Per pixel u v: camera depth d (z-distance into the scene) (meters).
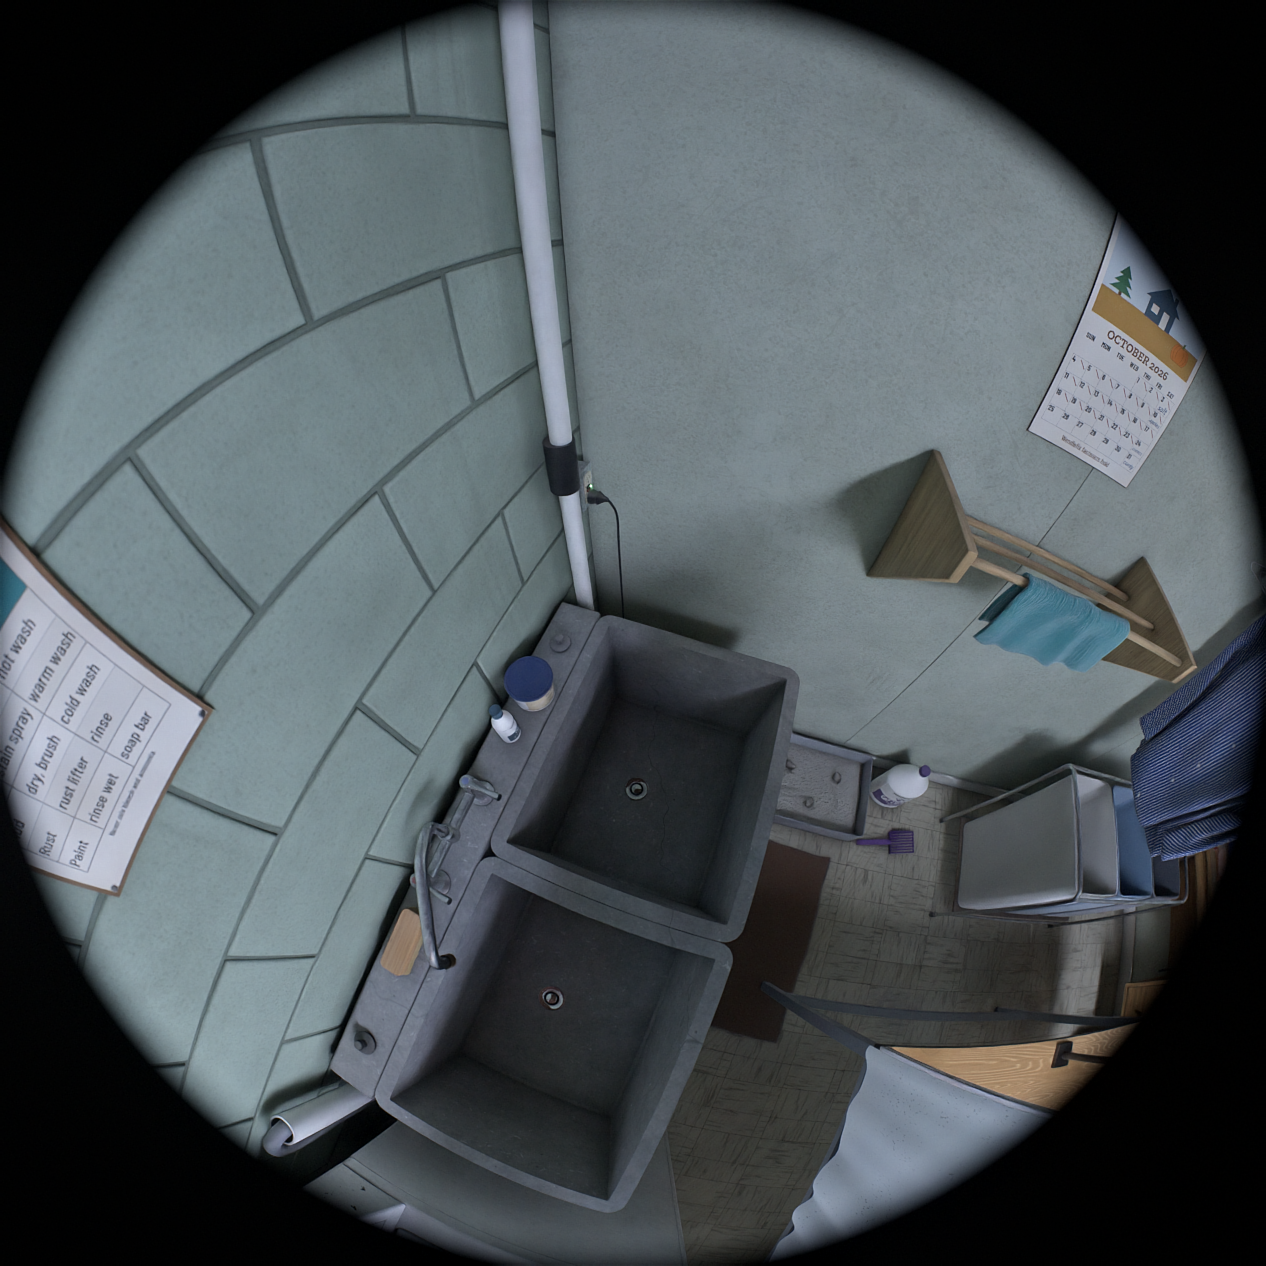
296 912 0.395
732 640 1.294
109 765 0.167
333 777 0.458
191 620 0.244
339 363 0.309
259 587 0.309
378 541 0.454
